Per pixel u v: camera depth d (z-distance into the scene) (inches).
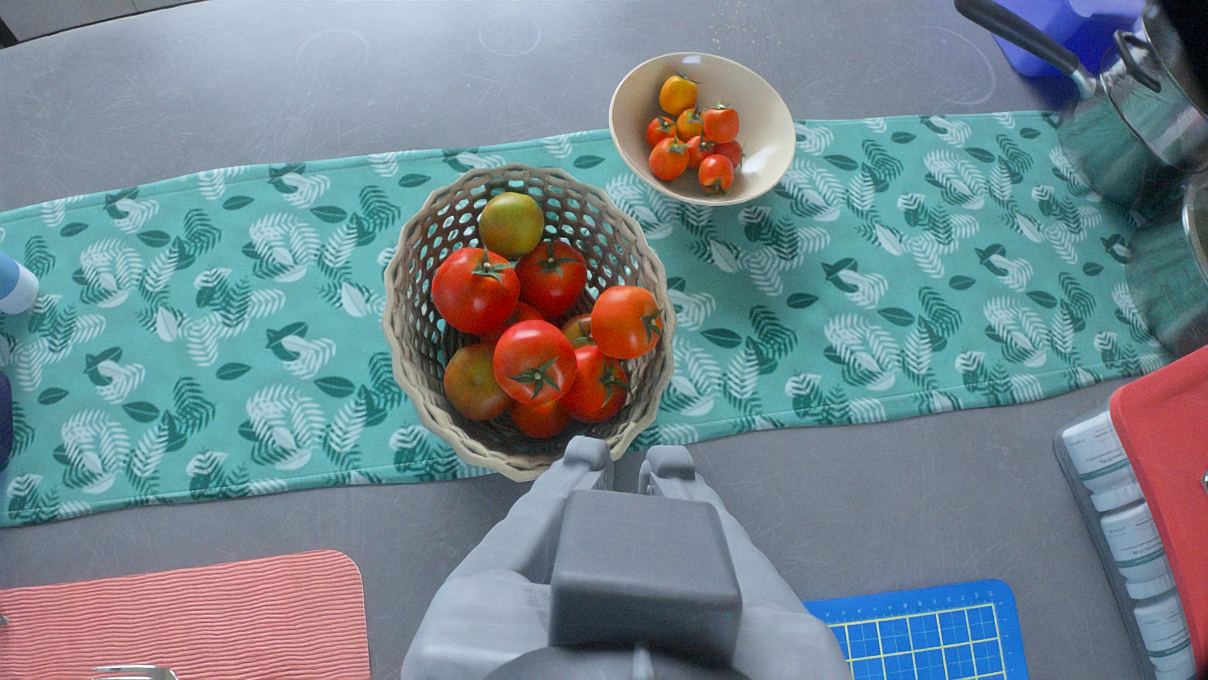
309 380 19.71
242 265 20.94
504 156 22.53
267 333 20.18
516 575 6.24
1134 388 16.41
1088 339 20.84
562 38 24.45
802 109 23.64
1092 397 20.16
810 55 24.58
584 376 16.59
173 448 18.91
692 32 24.75
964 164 23.07
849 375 20.16
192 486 18.56
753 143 22.10
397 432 19.24
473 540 18.31
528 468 15.88
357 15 24.69
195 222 21.45
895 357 20.40
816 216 22.05
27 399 19.28
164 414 19.25
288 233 21.36
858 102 23.87
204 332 20.15
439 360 20.02
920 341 20.61
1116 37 18.70
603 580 4.02
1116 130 20.73
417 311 18.72
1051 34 25.90
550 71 23.88
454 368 17.01
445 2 24.99
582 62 24.07
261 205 21.70
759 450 19.34
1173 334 20.04
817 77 24.20
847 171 22.73
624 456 19.19
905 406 19.87
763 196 22.25
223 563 17.81
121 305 20.40
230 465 18.80
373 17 24.66
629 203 22.02
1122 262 21.96
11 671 16.54
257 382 19.65
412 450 19.08
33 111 23.09
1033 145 23.56
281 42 24.19
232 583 17.64
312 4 24.89
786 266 21.37
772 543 18.46
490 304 16.76
